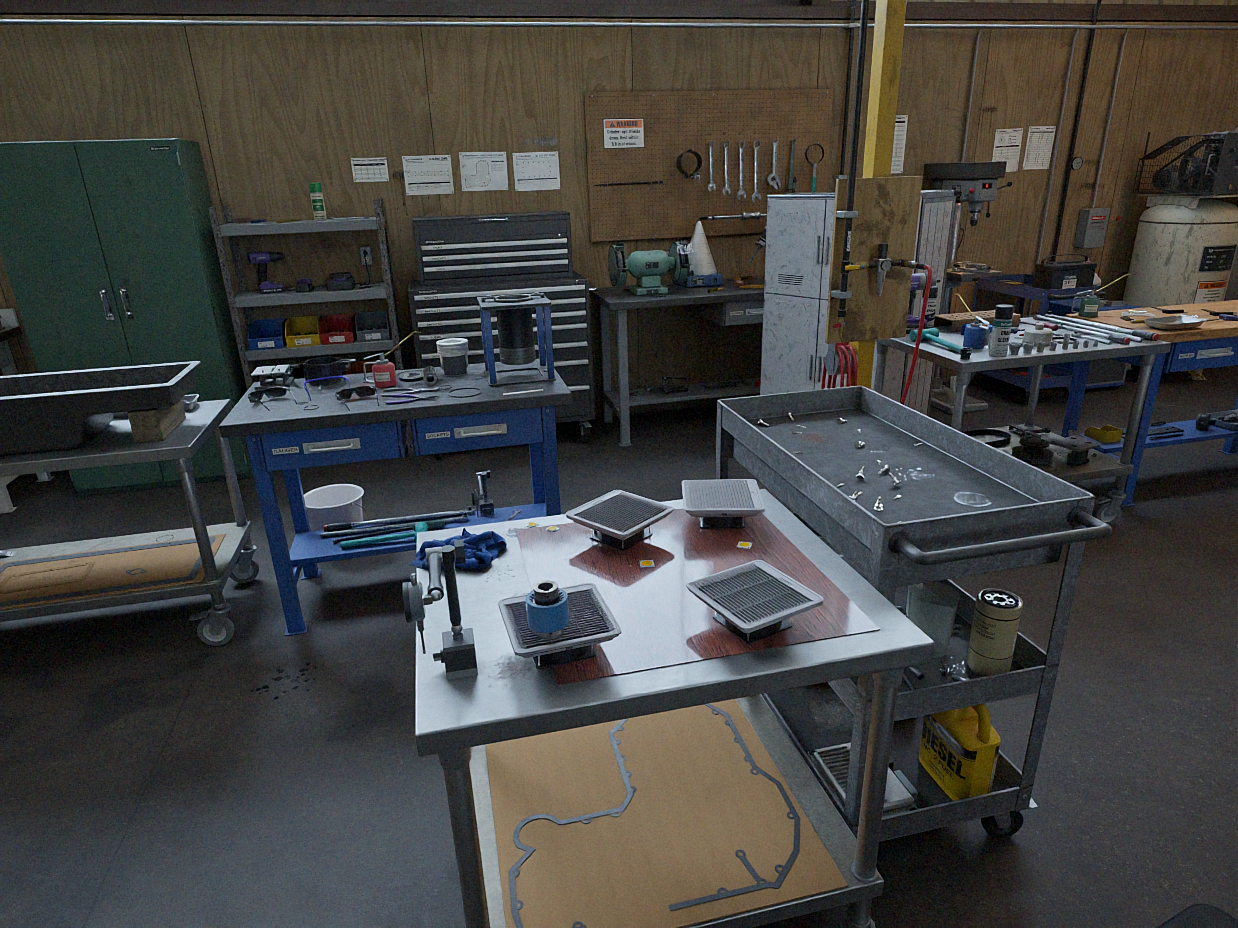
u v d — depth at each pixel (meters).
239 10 4.097
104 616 3.111
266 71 4.220
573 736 1.914
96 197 3.840
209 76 4.169
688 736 1.901
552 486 2.981
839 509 1.649
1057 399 5.450
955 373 5.922
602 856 1.577
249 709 2.531
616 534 1.569
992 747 1.823
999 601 1.762
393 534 3.228
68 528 3.930
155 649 2.877
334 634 2.933
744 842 1.598
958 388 3.127
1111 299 6.013
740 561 1.566
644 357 5.298
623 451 4.735
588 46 4.543
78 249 3.900
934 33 4.980
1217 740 2.254
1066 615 1.673
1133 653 2.659
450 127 4.525
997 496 1.757
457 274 4.480
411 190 4.594
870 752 1.405
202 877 1.923
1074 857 1.895
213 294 4.183
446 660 1.219
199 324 4.149
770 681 1.232
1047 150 5.447
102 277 3.967
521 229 4.474
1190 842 1.925
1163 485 3.987
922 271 3.939
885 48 2.895
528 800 1.724
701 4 4.781
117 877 1.932
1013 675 1.704
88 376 2.771
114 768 2.295
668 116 4.758
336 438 2.705
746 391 5.117
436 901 1.838
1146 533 3.492
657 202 4.926
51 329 3.996
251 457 2.680
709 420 5.259
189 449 2.576
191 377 2.809
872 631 1.321
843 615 1.367
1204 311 3.841
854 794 1.725
